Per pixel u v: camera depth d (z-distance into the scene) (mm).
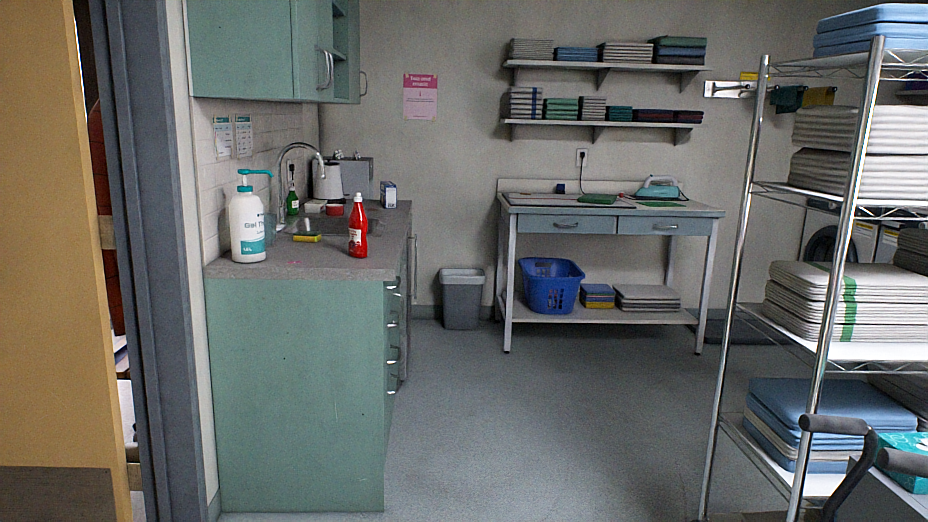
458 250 4193
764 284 4338
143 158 1695
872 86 1217
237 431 2122
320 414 2118
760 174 4146
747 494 2383
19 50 1610
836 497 1149
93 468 1906
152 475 1929
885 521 1178
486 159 4051
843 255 1299
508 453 2626
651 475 2492
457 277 3983
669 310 3860
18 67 1621
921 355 1406
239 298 2008
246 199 1992
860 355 1396
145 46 1625
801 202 4204
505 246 4199
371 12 3806
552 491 2369
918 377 1594
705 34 3914
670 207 3609
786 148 4110
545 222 3504
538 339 3961
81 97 1672
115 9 1587
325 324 2040
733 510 2283
